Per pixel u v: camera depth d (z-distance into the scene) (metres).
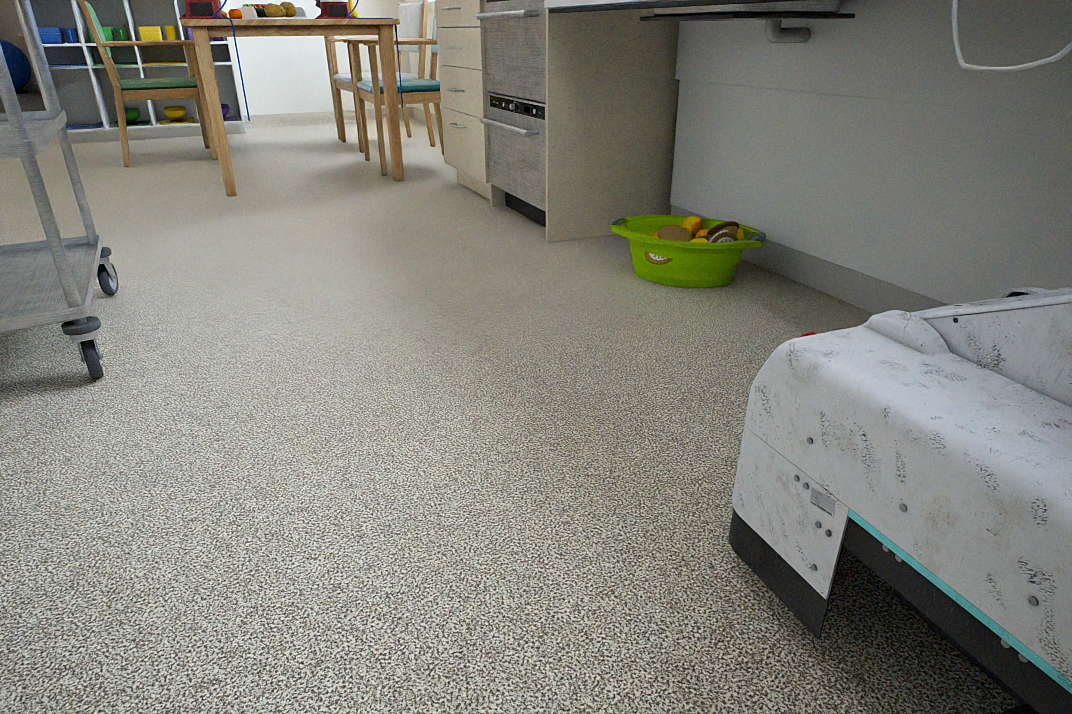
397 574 0.994
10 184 3.590
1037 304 0.678
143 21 5.021
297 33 3.130
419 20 4.306
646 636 0.889
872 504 0.707
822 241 1.981
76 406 1.449
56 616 0.928
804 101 1.948
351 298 2.019
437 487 1.182
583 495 1.158
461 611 0.930
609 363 1.613
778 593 0.884
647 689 0.818
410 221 2.825
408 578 0.986
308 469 1.234
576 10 1.996
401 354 1.668
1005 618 0.586
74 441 1.325
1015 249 1.494
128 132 5.014
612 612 0.926
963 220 1.589
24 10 1.702
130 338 1.769
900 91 1.652
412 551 1.037
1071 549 0.526
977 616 0.612
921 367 0.738
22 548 1.051
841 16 1.661
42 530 1.089
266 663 0.856
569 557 1.023
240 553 1.037
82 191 1.904
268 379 1.554
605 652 0.866
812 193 1.983
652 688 0.819
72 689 0.824
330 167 3.956
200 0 3.004
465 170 3.218
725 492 1.162
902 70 1.638
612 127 2.447
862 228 1.847
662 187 2.632
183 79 4.091
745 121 2.178
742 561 1.012
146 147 4.704
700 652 0.865
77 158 4.316
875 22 1.679
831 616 0.916
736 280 2.133
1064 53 0.852
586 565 1.007
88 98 5.067
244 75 5.432
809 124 1.947
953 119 1.567
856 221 1.861
